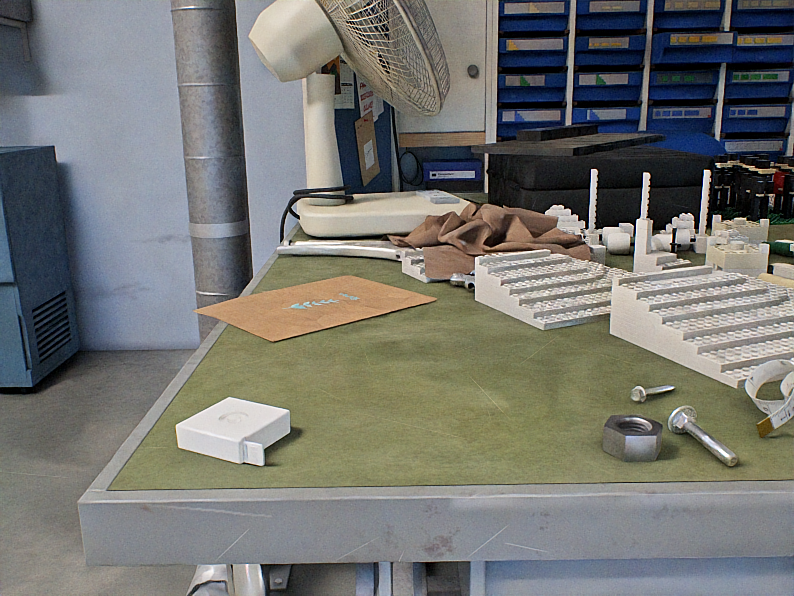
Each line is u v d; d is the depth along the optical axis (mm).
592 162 1125
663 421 487
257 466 438
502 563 489
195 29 1234
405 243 975
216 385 563
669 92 2528
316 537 408
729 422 484
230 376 581
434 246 974
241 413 476
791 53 2496
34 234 2694
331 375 579
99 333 3146
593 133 1552
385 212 1121
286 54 1093
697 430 450
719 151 2145
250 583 492
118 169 2977
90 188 2996
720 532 407
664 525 406
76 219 3027
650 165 1130
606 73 2491
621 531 407
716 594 493
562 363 596
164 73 2886
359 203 1204
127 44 2860
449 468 431
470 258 906
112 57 2872
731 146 2545
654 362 594
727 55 2383
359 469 432
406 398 532
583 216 1144
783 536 407
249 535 408
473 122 2532
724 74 2490
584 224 1098
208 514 404
